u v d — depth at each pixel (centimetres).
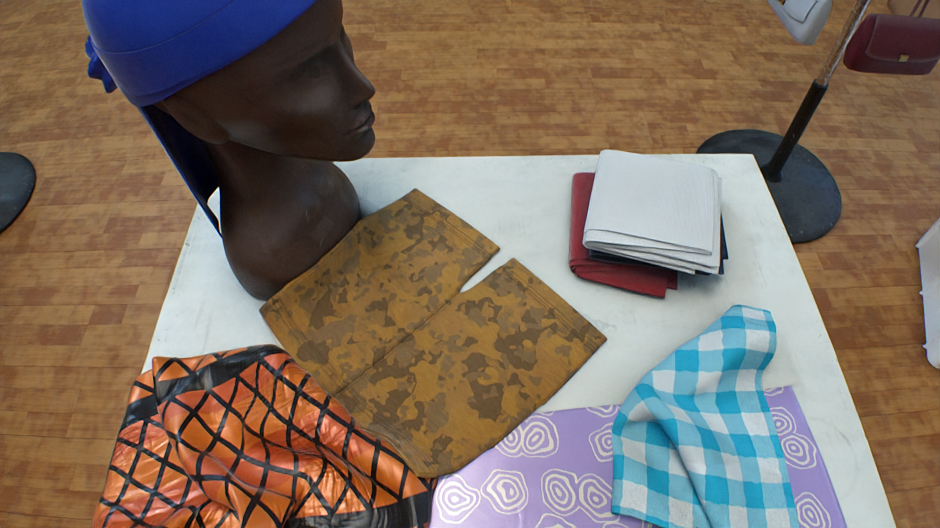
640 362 53.6
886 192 178.2
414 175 67.4
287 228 52.0
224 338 54.3
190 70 34.4
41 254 157.4
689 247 54.9
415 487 44.1
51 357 138.1
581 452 48.5
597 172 61.4
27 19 236.7
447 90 202.7
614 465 46.8
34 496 117.3
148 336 142.7
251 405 48.3
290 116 39.4
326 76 39.9
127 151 183.0
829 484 46.8
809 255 162.1
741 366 51.1
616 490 45.4
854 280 157.1
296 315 54.8
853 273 158.6
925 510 119.3
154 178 175.7
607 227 55.9
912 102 207.8
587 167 68.7
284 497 43.9
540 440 49.0
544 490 46.6
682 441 45.5
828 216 167.1
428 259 59.7
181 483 45.9
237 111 38.0
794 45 226.5
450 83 205.1
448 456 47.4
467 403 50.4
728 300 57.9
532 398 50.9
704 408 50.4
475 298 56.8
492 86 204.5
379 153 183.3
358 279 58.1
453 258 59.9
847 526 44.7
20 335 141.5
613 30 227.7
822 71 142.6
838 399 51.5
